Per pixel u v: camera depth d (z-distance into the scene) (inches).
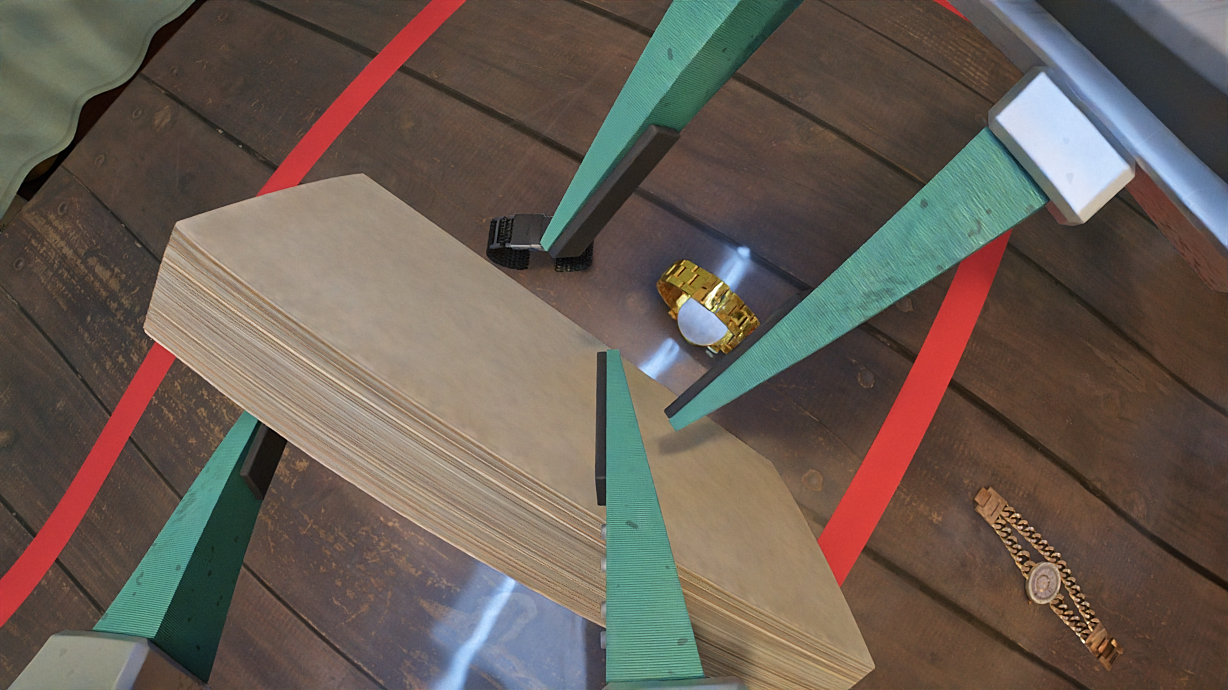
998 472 15.77
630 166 4.22
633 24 19.70
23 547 15.84
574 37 19.62
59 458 16.56
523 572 4.67
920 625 14.85
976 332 16.78
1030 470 15.73
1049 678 14.16
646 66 3.87
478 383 4.93
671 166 18.27
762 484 7.75
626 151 4.18
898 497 15.74
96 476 16.38
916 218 3.07
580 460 5.03
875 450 16.07
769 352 3.77
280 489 16.23
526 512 4.47
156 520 16.02
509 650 15.09
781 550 6.26
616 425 4.38
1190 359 16.30
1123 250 17.33
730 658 5.12
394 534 15.89
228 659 14.98
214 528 3.73
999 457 15.87
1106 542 15.04
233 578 3.88
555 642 15.12
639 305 17.24
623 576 3.41
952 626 14.78
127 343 17.49
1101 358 16.44
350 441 4.22
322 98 19.45
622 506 3.81
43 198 19.21
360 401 4.11
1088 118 2.34
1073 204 2.46
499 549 4.59
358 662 15.02
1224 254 2.14
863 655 5.38
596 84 19.09
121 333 17.59
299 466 16.38
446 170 18.48
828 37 19.46
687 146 18.43
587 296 17.35
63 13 17.30
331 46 20.06
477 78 19.32
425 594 15.48
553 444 4.95
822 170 18.14
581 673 14.90
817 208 17.83
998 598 14.88
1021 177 2.68
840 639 5.37
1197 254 2.43
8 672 14.90
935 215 3.01
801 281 17.29
